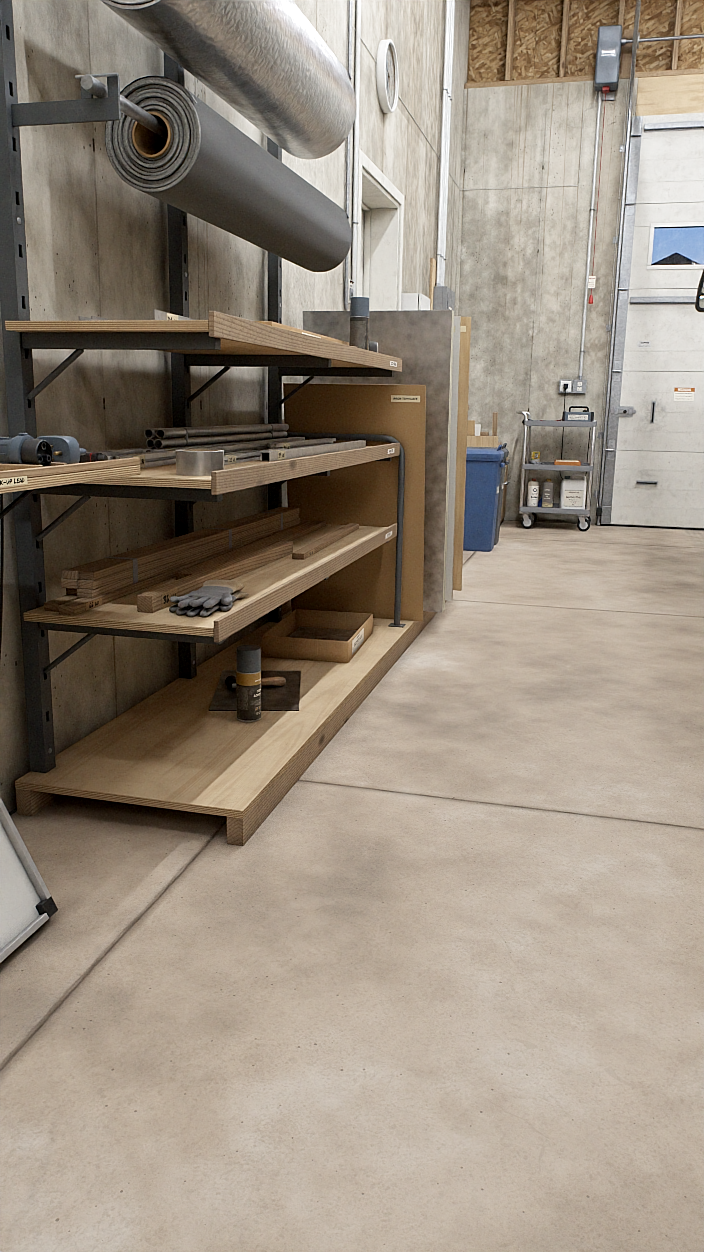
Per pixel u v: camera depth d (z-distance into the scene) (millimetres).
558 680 3256
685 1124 1238
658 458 7425
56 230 2144
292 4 2433
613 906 1779
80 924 1683
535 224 7355
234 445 2684
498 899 1796
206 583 2199
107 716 2543
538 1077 1320
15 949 1603
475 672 3335
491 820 2140
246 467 1991
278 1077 1310
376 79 4747
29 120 1847
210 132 2042
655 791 2321
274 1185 1129
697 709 2967
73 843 1991
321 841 2021
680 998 1504
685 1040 1403
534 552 6151
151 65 2511
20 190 1900
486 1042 1391
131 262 2486
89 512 2374
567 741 2659
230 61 2233
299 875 1873
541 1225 1081
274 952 1609
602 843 2037
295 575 2516
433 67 6093
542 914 1746
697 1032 1422
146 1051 1358
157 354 2668
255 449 2876
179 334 1852
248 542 2966
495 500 6087
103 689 2511
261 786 2100
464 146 7364
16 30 1951
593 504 7698
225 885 1829
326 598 3813
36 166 2053
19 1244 1044
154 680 2805
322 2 3841
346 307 4457
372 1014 1450
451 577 4125
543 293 7449
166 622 1951
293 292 3760
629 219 7111
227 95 2447
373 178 4827
